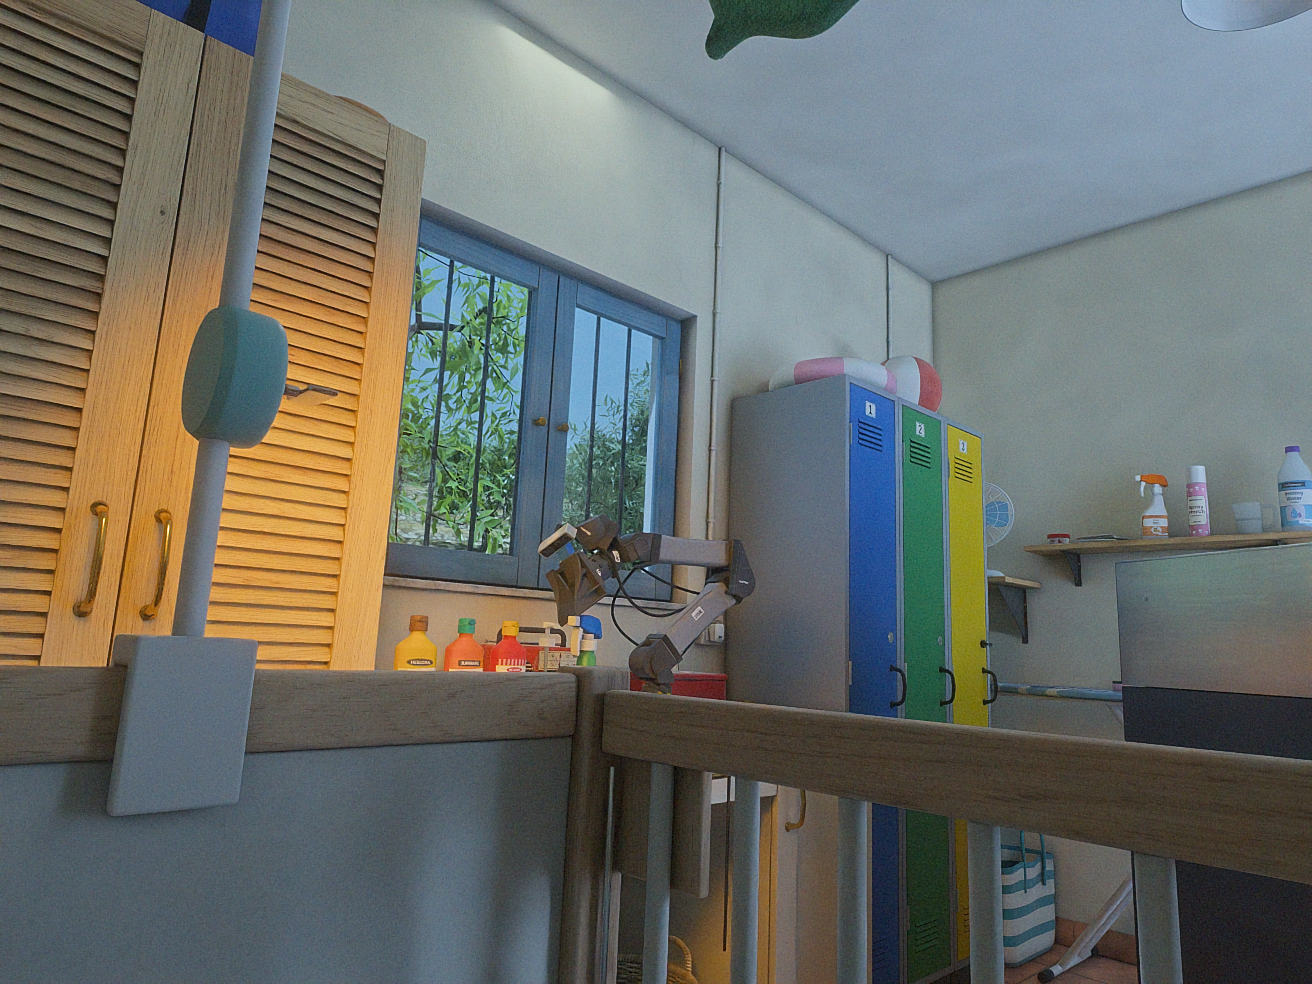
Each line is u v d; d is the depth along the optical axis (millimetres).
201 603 461
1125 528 2972
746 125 2633
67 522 1061
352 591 1305
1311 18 2103
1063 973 2643
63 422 1071
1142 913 360
